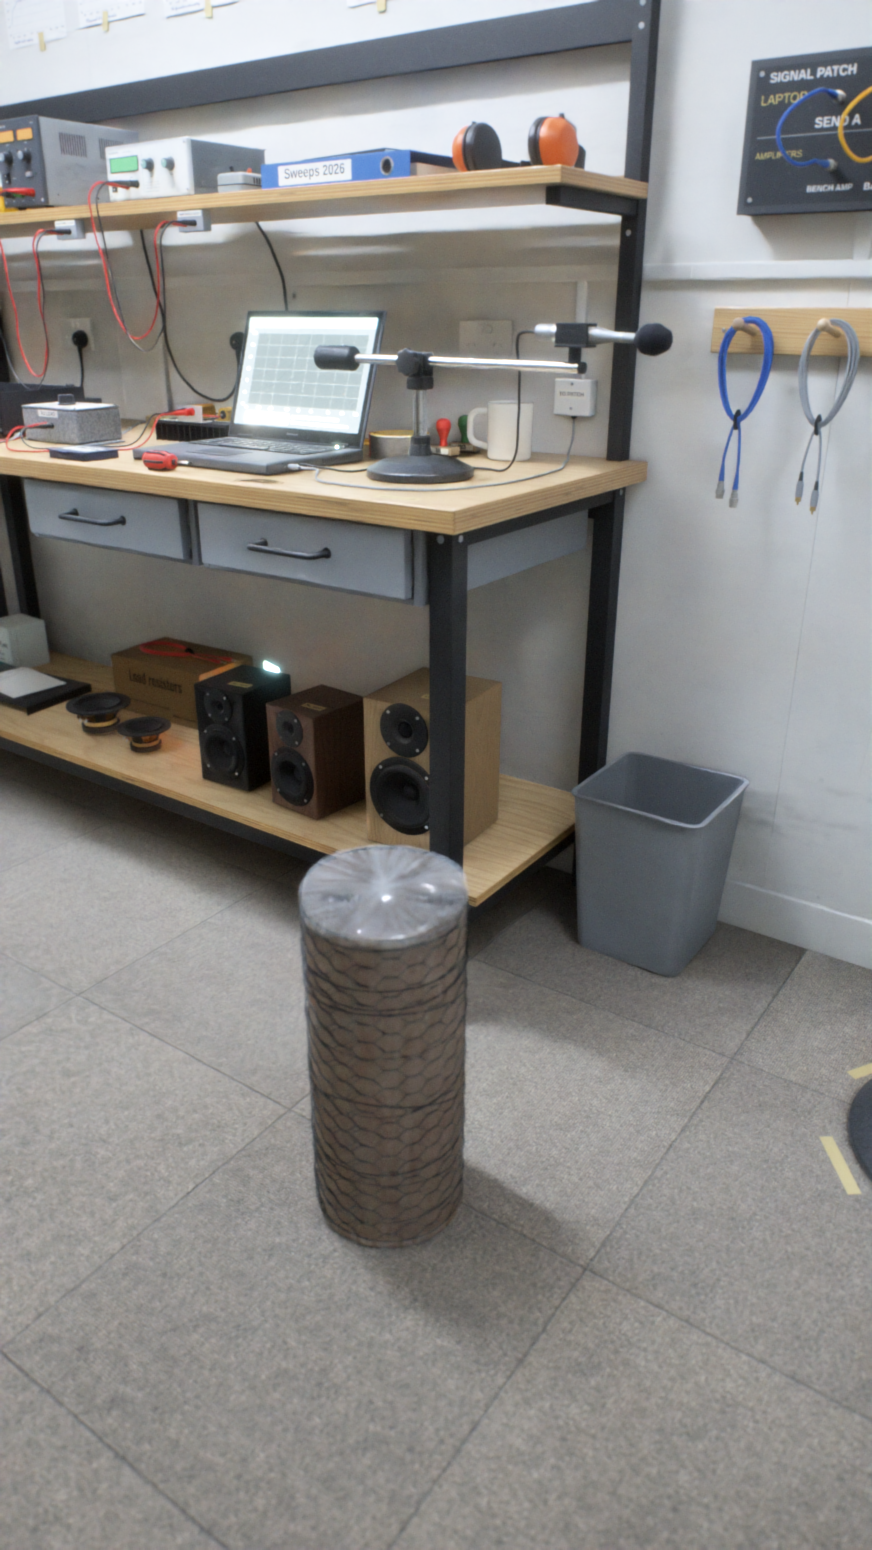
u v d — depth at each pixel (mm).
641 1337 1236
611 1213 1407
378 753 1871
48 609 3061
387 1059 1233
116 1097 1615
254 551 1656
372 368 1813
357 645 2410
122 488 1769
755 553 1810
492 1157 1501
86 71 2317
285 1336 1238
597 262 1802
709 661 1925
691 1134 1542
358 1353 1217
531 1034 1757
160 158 1915
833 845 1902
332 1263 1333
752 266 1649
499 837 1974
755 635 1858
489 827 2012
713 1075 1662
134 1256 1342
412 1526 1041
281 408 1937
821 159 1512
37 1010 1815
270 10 2004
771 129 1536
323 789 2017
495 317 1946
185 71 2164
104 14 2230
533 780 2246
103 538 1860
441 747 1602
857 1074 1661
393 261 2030
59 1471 1090
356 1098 1264
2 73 2467
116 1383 1182
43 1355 1213
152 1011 1814
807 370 1624
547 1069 1676
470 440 1880
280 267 2162
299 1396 1168
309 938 1226
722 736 1958
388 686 1895
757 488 1772
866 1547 1021
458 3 1792
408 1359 1210
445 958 1213
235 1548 1022
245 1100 1610
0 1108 1592
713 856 1868
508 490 1551
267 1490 1074
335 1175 1337
